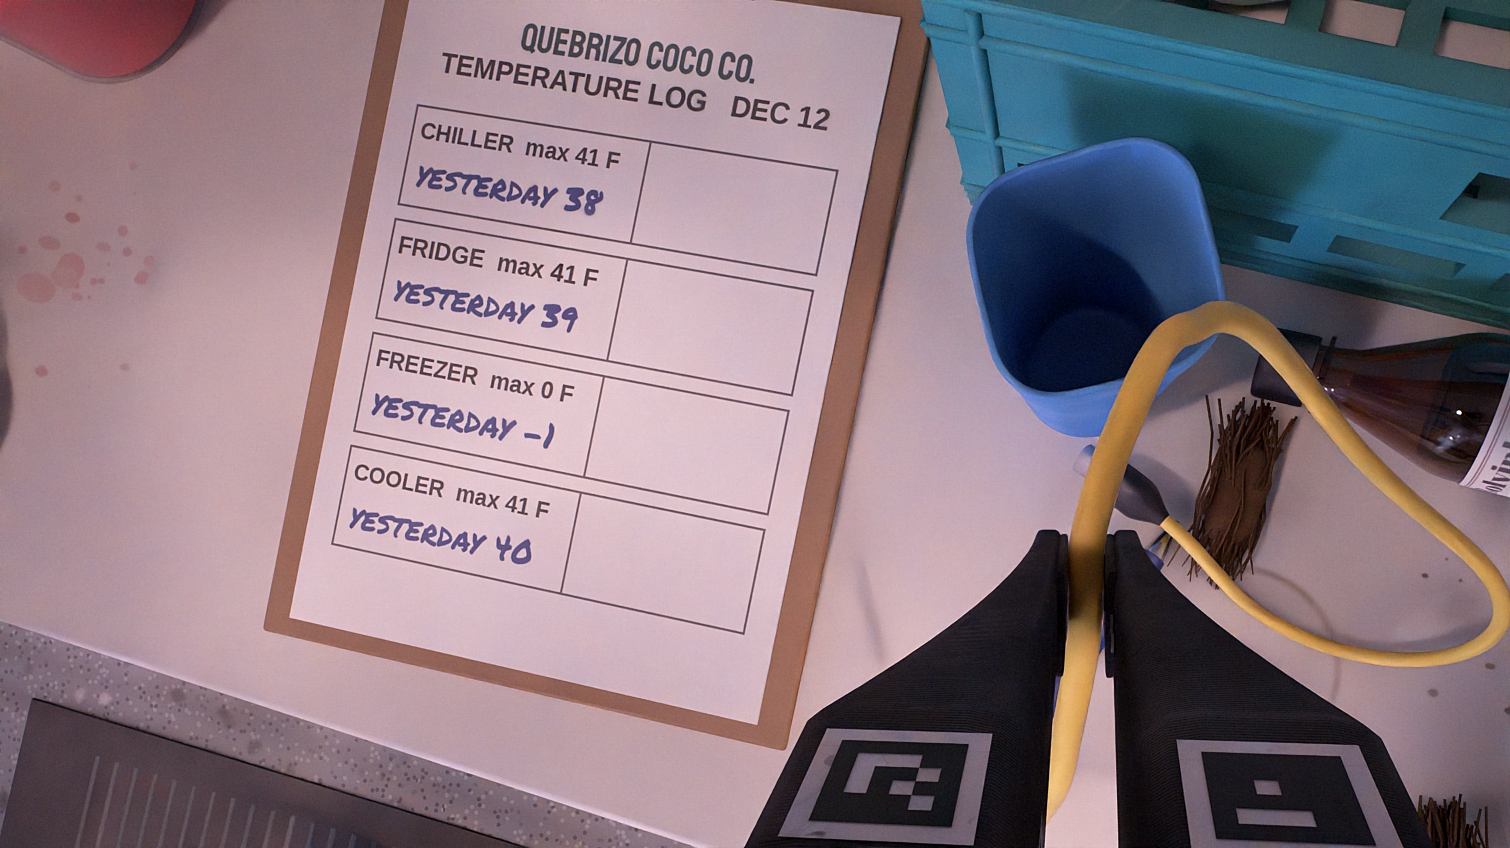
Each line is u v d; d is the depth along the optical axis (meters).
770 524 0.357
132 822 1.262
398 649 0.376
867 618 0.358
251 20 0.390
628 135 0.365
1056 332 0.347
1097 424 0.312
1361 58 0.223
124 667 1.271
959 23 0.246
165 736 1.263
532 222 0.370
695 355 0.361
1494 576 0.254
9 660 1.292
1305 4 0.334
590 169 0.367
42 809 1.278
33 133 0.401
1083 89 0.259
